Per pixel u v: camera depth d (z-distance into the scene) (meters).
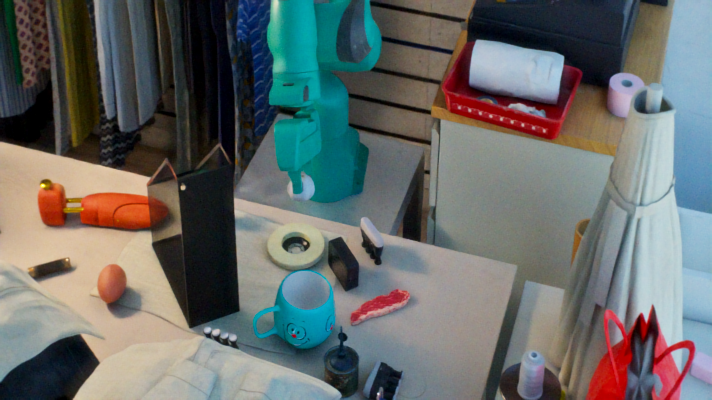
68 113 3.906
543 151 2.750
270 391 2.162
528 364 2.234
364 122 4.047
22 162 2.906
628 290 2.269
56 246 2.699
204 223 2.409
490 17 2.838
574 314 2.398
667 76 3.493
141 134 4.365
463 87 2.823
